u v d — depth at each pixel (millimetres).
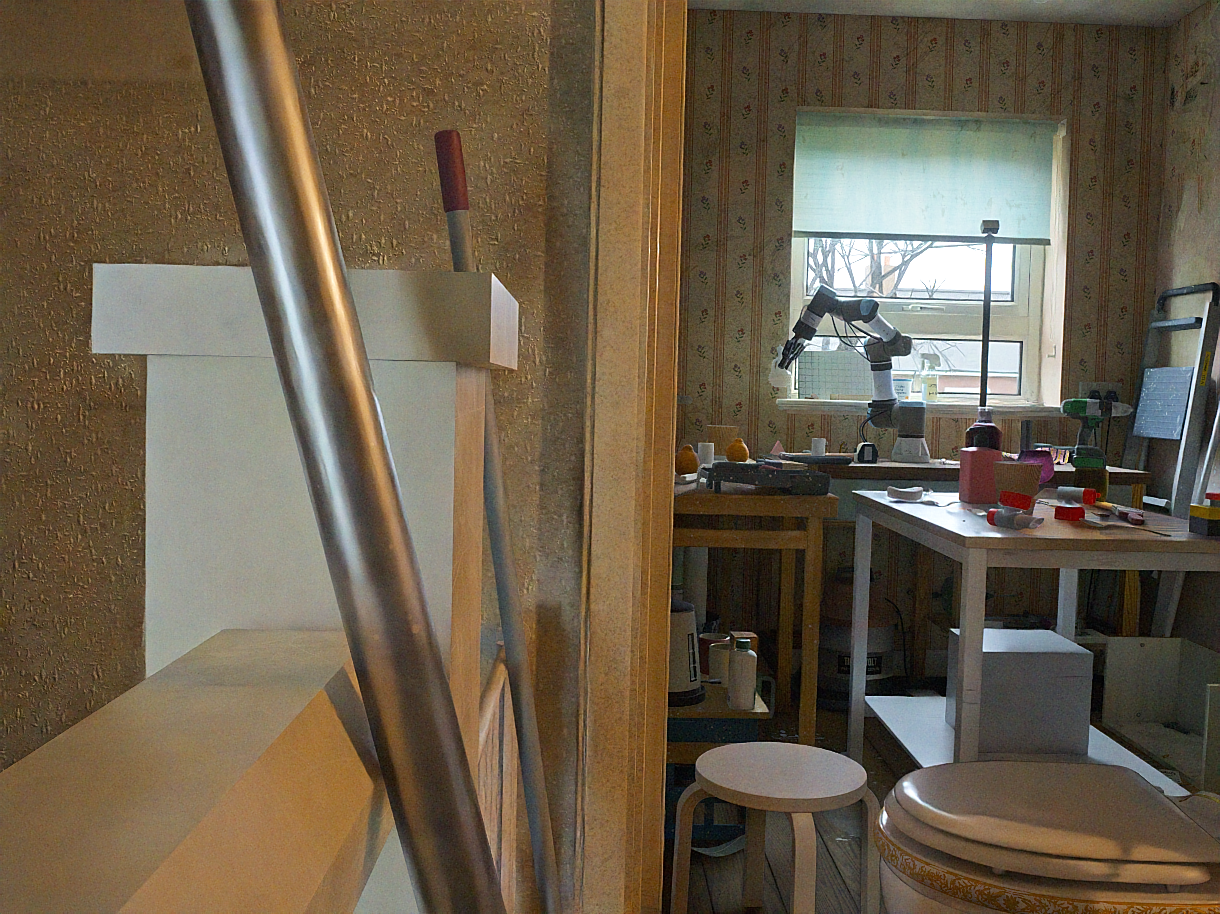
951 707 2685
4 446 1273
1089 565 2035
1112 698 3494
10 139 1254
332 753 256
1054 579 4112
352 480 265
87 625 1286
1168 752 3199
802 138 4088
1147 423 3881
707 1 3898
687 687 2569
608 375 1264
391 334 315
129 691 260
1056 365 4114
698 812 2717
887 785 2937
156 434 326
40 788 197
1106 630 3888
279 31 258
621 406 1271
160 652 330
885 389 3873
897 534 4092
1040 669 2485
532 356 1278
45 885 159
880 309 4267
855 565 2920
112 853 171
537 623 1295
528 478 1286
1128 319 4065
